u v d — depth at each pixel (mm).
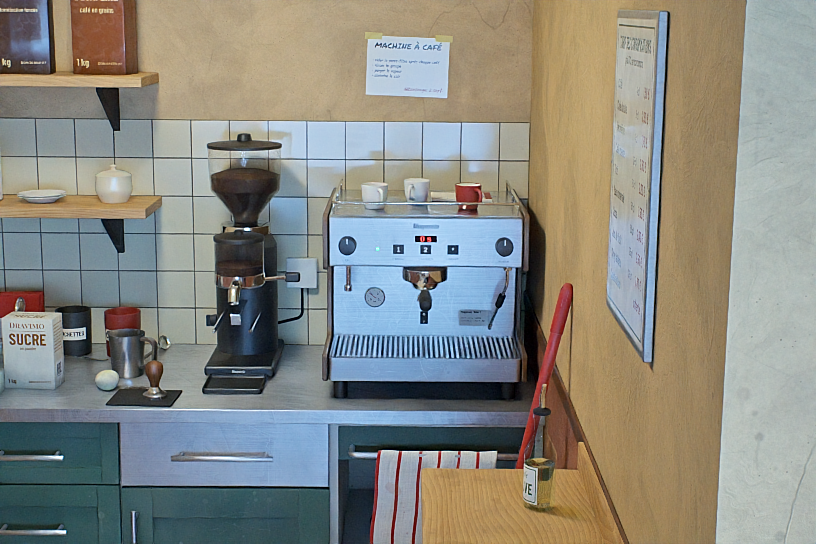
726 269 1305
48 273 3476
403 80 3381
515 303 3192
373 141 3406
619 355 1954
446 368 3004
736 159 1269
